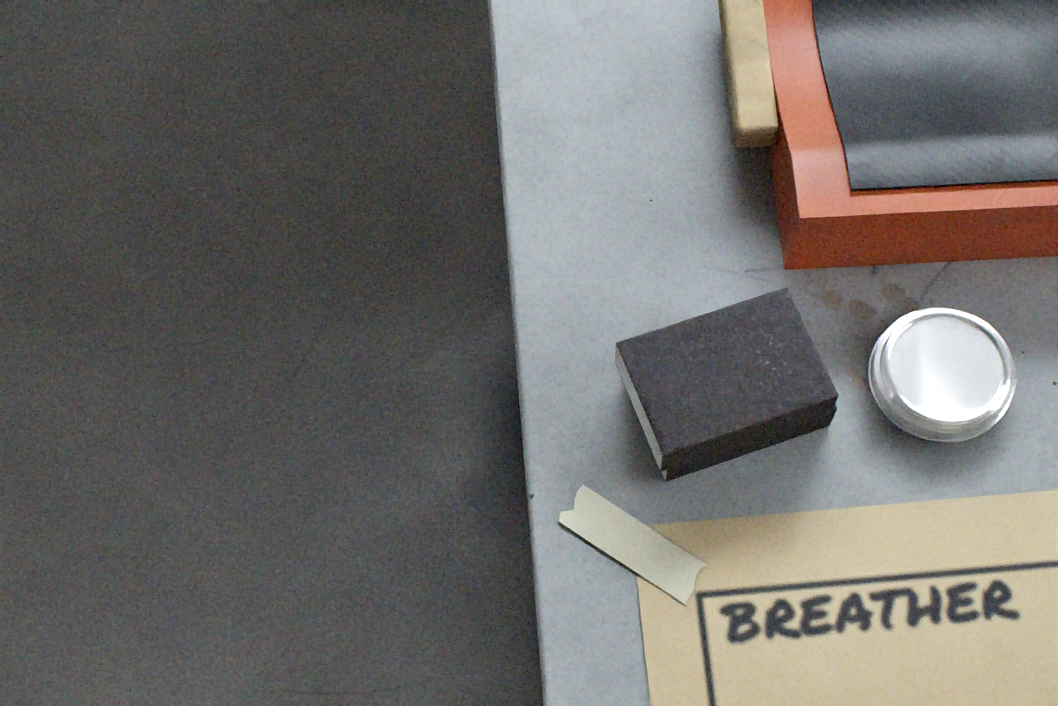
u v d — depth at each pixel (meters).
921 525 0.729
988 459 0.744
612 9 0.859
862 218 0.737
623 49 0.848
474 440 1.716
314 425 1.725
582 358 0.769
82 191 1.857
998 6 0.812
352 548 1.665
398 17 1.960
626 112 0.830
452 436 1.718
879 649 0.705
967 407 0.731
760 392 0.703
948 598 0.714
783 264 0.790
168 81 1.923
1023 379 0.762
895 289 0.783
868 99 0.776
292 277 1.805
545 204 0.807
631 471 0.744
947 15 0.810
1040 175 0.738
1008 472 0.741
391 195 1.850
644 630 0.709
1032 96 0.774
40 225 1.838
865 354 0.768
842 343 0.771
